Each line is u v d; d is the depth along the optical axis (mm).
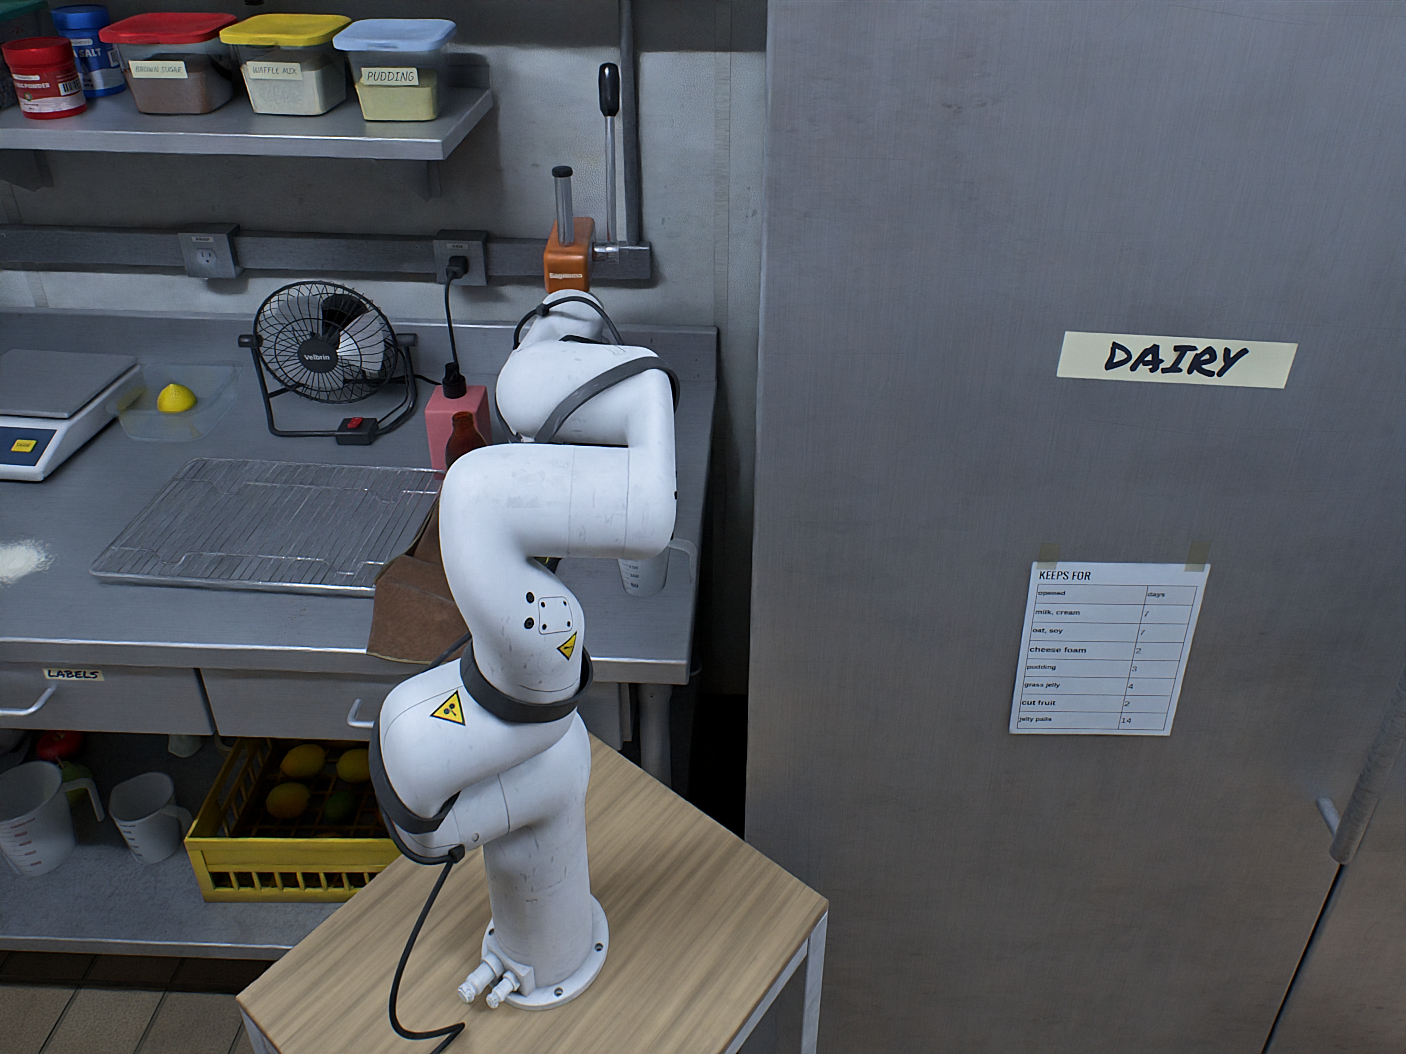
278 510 1477
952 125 818
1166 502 974
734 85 1657
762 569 1023
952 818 1176
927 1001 1332
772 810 1179
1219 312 884
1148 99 804
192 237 1748
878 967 1303
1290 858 1191
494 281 1825
